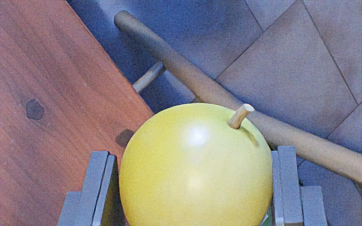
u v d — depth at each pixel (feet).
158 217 0.760
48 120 1.967
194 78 4.016
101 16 4.773
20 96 1.906
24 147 1.960
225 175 0.748
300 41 5.624
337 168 3.247
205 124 0.767
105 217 0.767
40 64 1.903
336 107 6.034
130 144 0.804
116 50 4.905
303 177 6.124
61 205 2.074
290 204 0.737
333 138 6.136
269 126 3.547
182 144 0.757
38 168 2.001
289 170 0.783
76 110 1.997
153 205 0.760
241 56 5.409
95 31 4.788
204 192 0.745
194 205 0.746
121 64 4.958
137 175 0.775
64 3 1.884
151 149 0.771
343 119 6.120
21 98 1.910
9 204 1.995
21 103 1.914
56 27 1.890
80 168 2.063
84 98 1.996
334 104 6.012
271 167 0.794
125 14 4.705
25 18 1.844
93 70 1.981
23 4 1.829
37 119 1.951
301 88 5.786
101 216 0.747
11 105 1.903
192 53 5.197
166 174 0.752
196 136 0.758
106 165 0.818
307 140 3.382
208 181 0.745
